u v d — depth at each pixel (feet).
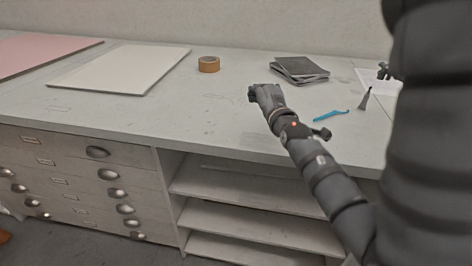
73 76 3.052
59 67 3.433
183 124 2.279
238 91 2.904
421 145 0.552
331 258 3.510
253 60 3.879
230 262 3.788
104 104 2.566
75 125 2.228
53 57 3.626
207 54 4.087
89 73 3.148
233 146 2.020
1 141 2.953
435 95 0.508
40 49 3.934
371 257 0.762
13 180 3.558
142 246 4.170
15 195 3.884
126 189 3.070
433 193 0.555
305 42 4.151
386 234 0.685
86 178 3.101
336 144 2.074
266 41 4.274
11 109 2.431
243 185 2.911
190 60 3.811
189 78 3.204
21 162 3.178
